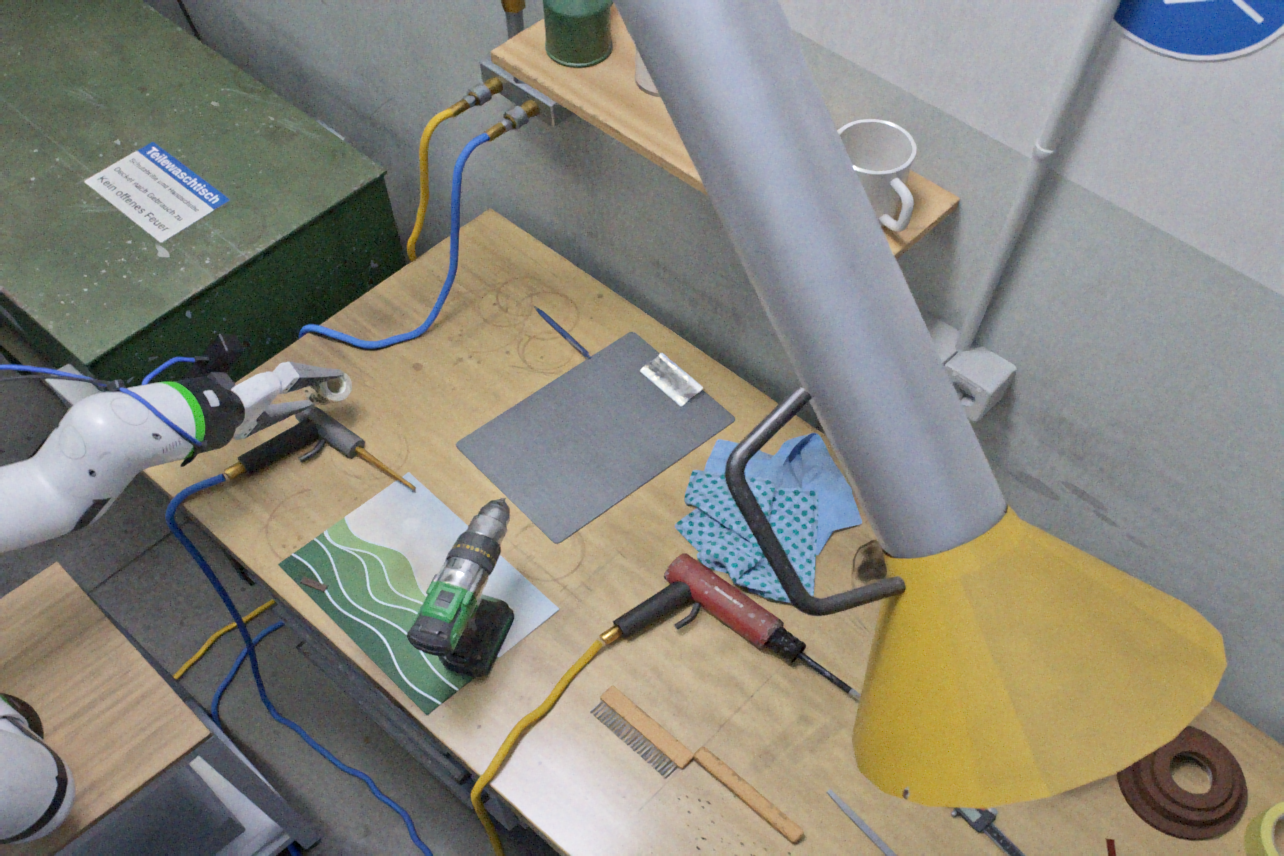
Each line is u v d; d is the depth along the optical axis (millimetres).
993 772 788
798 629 1638
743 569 1648
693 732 1560
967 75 1212
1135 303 1268
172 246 1914
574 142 1803
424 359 1875
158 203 1963
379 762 2378
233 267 1892
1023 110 1195
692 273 1831
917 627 837
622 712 1562
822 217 760
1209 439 1331
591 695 1585
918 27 1213
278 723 2419
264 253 1927
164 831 2062
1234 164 1076
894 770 845
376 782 2357
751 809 1507
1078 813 1509
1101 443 1459
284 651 2501
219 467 1767
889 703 855
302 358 1874
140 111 2077
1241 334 1202
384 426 1808
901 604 852
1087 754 770
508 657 1612
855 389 795
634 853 1477
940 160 1318
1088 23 1053
